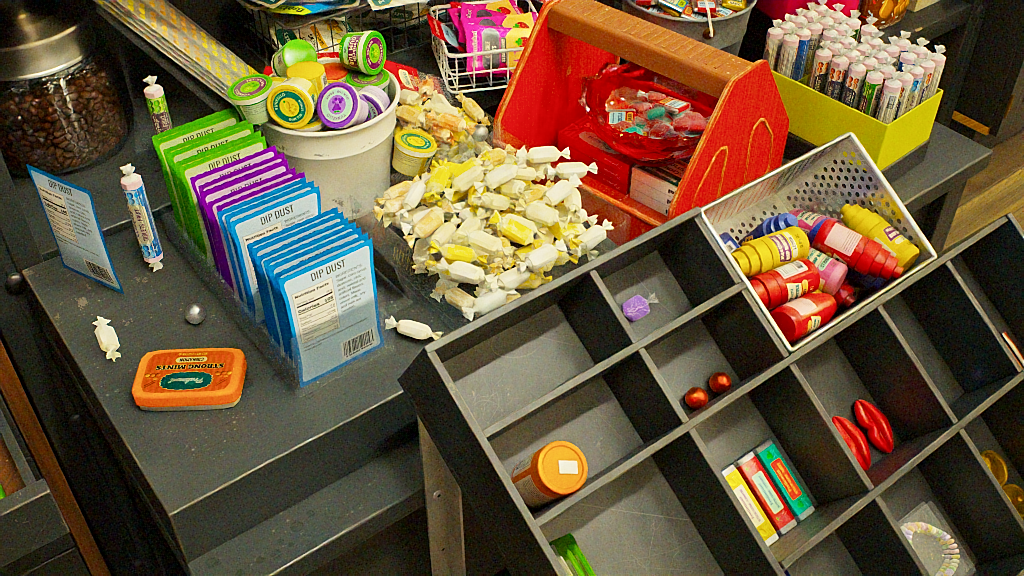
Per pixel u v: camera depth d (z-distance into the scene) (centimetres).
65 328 96.5
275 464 85.0
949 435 88.3
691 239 89.6
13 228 101.0
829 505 87.7
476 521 106.2
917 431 93.3
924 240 96.4
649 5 127.5
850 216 99.4
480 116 114.2
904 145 122.9
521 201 98.8
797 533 84.6
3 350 100.0
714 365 92.0
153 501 86.1
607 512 83.6
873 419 94.4
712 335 92.8
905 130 120.8
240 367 89.8
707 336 92.9
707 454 80.2
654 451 78.4
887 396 94.7
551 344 87.5
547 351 87.1
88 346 94.7
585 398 86.7
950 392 99.9
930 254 96.4
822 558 88.5
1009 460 99.2
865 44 121.0
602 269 85.7
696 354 91.8
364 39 104.1
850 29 122.4
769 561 78.6
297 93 97.1
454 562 99.7
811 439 87.3
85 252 98.5
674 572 83.6
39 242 106.5
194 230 99.6
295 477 87.5
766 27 136.7
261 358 93.5
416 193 99.5
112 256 104.7
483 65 127.9
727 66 104.7
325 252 84.5
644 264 93.5
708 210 91.8
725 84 103.5
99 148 116.2
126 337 95.6
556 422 85.0
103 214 110.1
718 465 88.5
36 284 101.4
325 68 108.2
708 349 92.5
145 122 124.1
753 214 108.3
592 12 113.9
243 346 94.7
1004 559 90.1
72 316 97.8
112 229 108.7
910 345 100.3
